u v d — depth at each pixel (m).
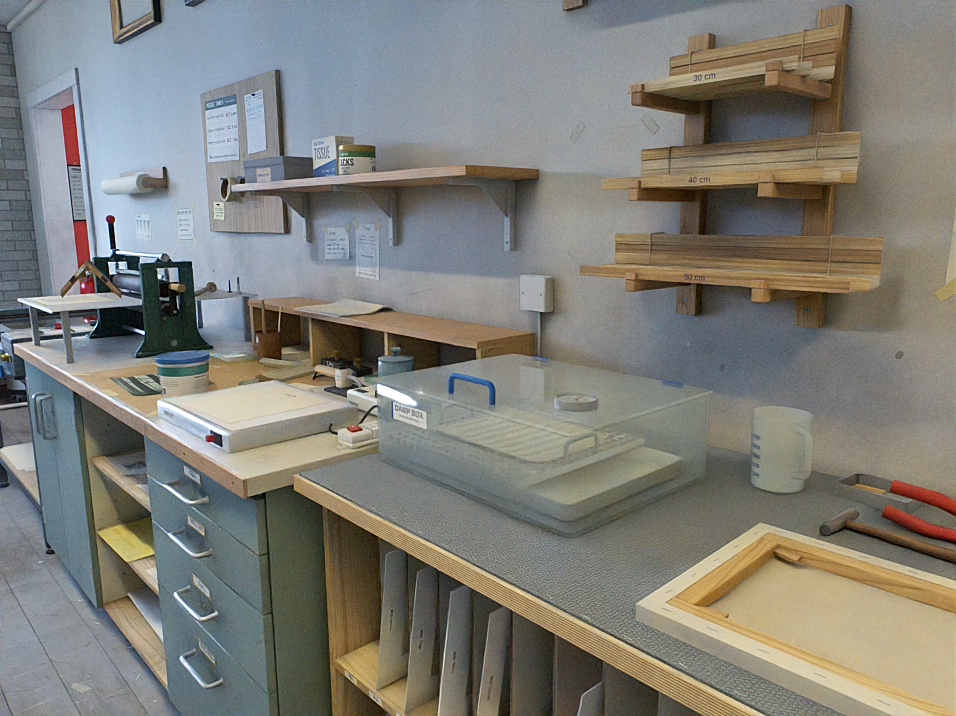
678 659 0.741
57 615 2.517
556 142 1.649
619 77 1.502
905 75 1.119
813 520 1.079
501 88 1.753
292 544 1.372
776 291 1.142
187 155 3.212
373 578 1.416
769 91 1.241
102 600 2.366
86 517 2.300
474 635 1.118
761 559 0.929
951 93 1.078
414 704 1.236
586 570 0.929
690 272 1.222
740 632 0.755
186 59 3.086
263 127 2.621
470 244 1.909
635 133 1.491
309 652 1.431
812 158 1.162
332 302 2.421
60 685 2.138
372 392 1.714
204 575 1.559
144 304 2.398
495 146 1.794
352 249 2.329
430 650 1.222
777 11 1.249
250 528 1.342
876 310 1.194
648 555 0.970
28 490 3.147
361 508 1.142
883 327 1.190
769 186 1.086
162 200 3.506
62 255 5.338
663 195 1.311
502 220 1.809
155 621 2.185
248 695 1.460
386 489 1.211
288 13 2.430
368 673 1.335
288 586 1.378
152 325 2.419
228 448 1.409
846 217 1.210
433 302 2.056
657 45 1.428
